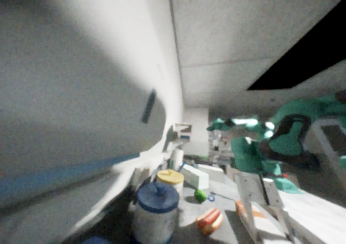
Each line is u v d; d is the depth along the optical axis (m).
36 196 0.127
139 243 0.194
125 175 0.265
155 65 0.182
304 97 1.341
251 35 0.688
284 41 0.701
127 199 0.299
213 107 2.058
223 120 2.464
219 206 0.378
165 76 0.248
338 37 0.642
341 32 0.615
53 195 0.131
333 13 0.539
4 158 0.051
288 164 1.678
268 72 0.988
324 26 0.596
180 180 0.380
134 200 0.341
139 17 0.122
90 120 0.074
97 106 0.078
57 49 0.053
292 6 0.531
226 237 0.252
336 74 0.923
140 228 0.205
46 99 0.051
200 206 0.365
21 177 0.074
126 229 0.242
